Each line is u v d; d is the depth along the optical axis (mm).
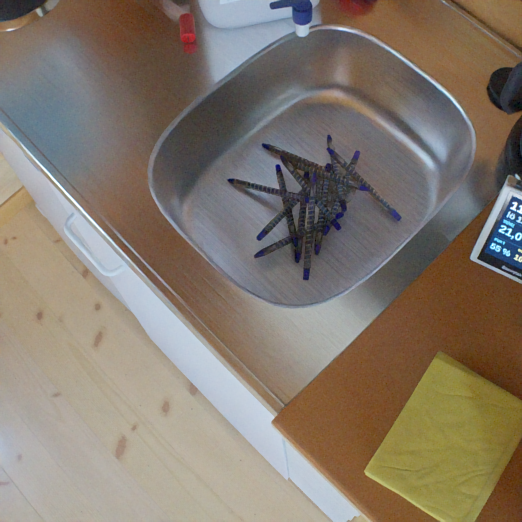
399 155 1074
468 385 763
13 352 1761
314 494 1259
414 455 740
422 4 1005
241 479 1620
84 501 1609
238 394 990
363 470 755
